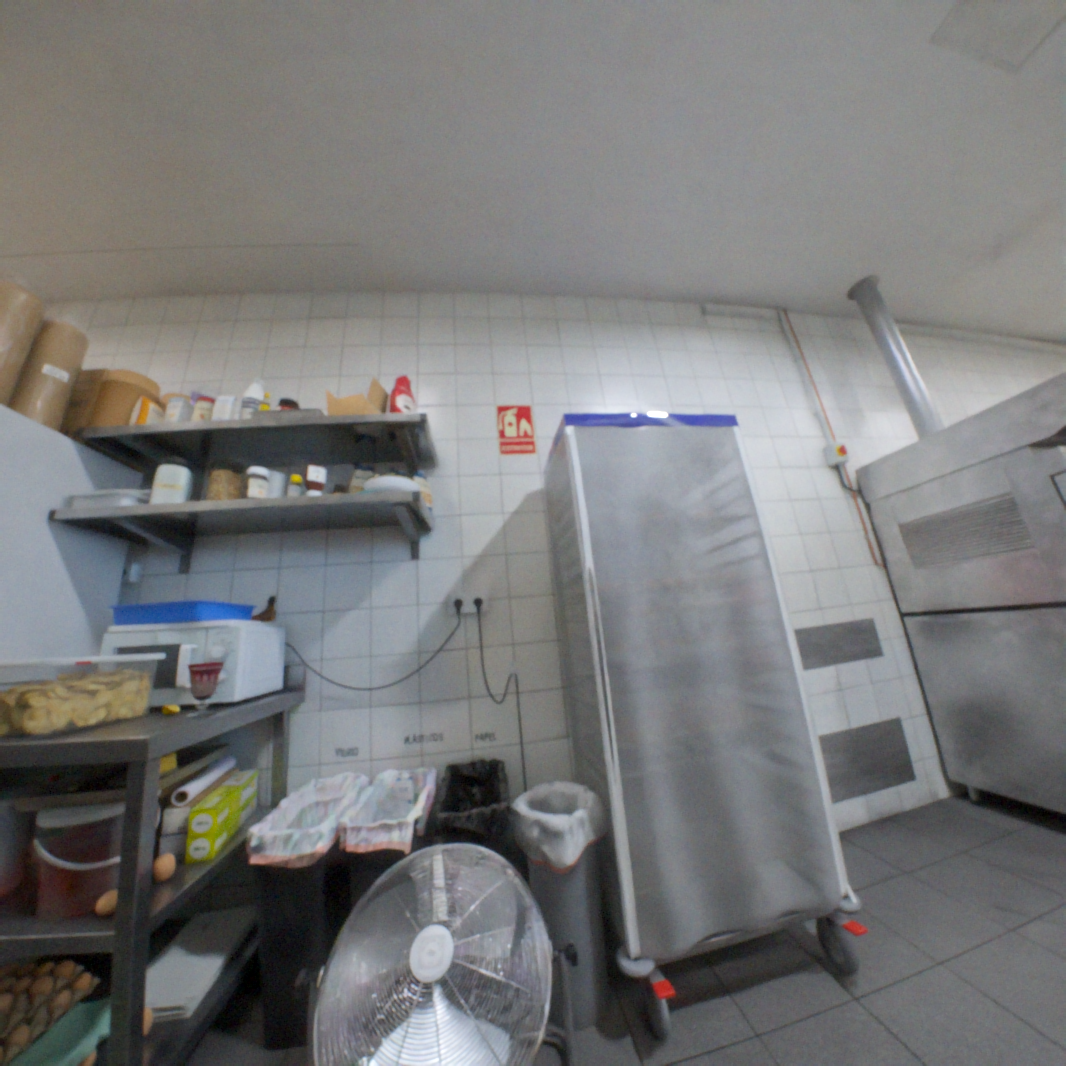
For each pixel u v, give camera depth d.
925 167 1.463
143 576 1.394
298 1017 0.797
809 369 2.132
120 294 1.722
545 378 1.891
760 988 0.843
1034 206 1.616
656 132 1.339
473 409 1.788
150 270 1.634
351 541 1.540
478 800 1.290
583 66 1.140
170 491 1.166
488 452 1.732
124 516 1.143
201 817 0.851
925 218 1.692
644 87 1.202
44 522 1.040
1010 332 2.541
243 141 1.231
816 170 1.483
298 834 0.885
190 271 1.673
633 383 1.950
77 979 0.740
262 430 1.291
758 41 1.087
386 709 1.376
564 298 2.070
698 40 1.085
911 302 2.239
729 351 2.111
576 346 1.976
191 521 1.273
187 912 1.108
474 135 1.310
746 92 1.221
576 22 1.035
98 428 1.146
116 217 1.392
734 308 2.169
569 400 1.869
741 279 2.038
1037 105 1.222
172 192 1.346
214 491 1.224
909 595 1.683
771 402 2.040
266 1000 0.798
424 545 1.572
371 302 1.905
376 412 1.374
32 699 0.677
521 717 1.426
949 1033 0.657
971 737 1.429
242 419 1.217
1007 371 2.467
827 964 0.875
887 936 0.920
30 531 1.000
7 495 0.943
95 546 1.204
